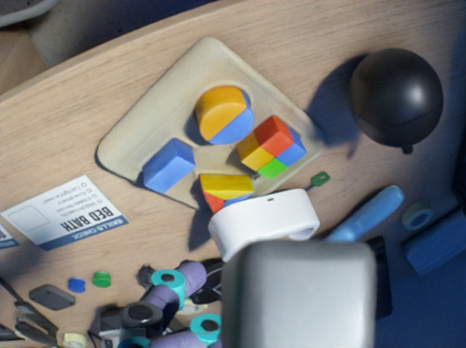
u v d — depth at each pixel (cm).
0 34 77.4
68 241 47.6
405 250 63.8
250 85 34.1
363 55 35.4
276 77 35.7
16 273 52.1
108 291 59.4
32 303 60.0
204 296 55.9
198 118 33.4
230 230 41.0
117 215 45.4
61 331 70.5
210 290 54.9
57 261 51.1
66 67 31.3
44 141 35.8
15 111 32.5
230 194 41.2
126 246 50.7
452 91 40.7
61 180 40.0
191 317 71.6
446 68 38.0
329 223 55.3
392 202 47.9
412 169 50.0
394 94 29.0
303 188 48.0
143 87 33.9
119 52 30.9
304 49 34.0
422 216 58.0
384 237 62.4
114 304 63.2
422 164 49.7
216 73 32.2
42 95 32.0
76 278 54.4
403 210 57.3
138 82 33.4
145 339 11.5
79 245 49.0
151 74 33.1
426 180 52.7
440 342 66.9
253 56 33.7
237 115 33.0
